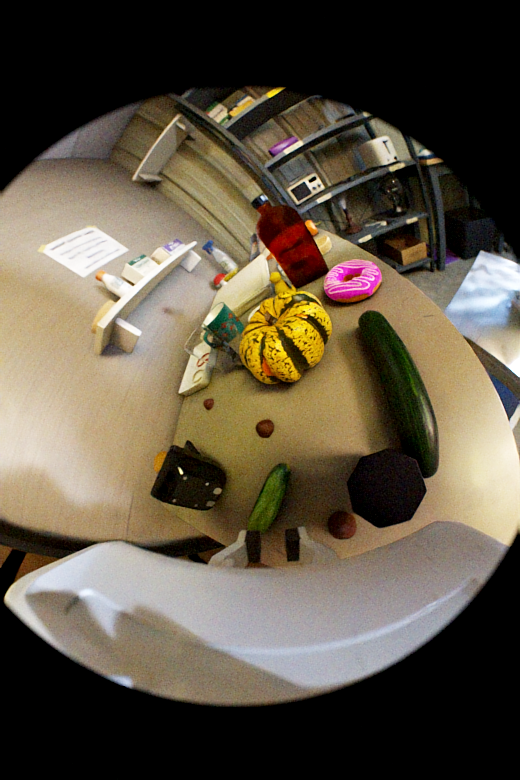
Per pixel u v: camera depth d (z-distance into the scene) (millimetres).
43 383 215
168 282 569
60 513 174
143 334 444
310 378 211
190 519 252
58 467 206
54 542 135
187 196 728
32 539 102
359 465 95
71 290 274
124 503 288
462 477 51
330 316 224
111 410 332
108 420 321
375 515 71
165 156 364
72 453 238
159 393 446
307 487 153
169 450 206
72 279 274
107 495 266
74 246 263
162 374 469
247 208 829
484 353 103
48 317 228
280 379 199
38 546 86
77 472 234
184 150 367
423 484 57
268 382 217
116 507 271
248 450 235
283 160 367
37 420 193
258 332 202
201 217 905
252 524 146
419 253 525
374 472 86
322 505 133
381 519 67
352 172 371
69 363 269
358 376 162
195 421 384
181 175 558
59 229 204
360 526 99
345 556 92
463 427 63
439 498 60
